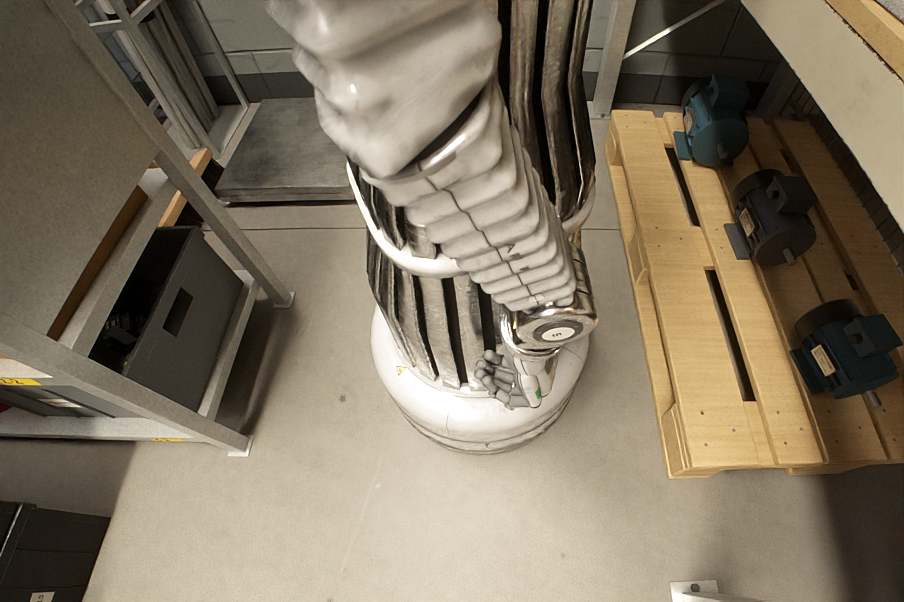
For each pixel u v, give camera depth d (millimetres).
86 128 515
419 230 390
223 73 1442
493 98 146
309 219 1247
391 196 166
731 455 780
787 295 969
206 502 848
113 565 780
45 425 796
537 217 196
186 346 791
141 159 614
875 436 802
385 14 102
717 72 1471
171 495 851
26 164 440
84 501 836
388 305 560
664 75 1489
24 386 636
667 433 896
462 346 557
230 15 1269
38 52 439
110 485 855
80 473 865
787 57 480
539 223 208
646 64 1454
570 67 341
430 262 424
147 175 706
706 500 875
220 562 793
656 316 1075
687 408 824
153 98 1505
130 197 641
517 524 846
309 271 1149
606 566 811
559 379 750
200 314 830
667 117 1310
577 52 329
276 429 929
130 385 599
